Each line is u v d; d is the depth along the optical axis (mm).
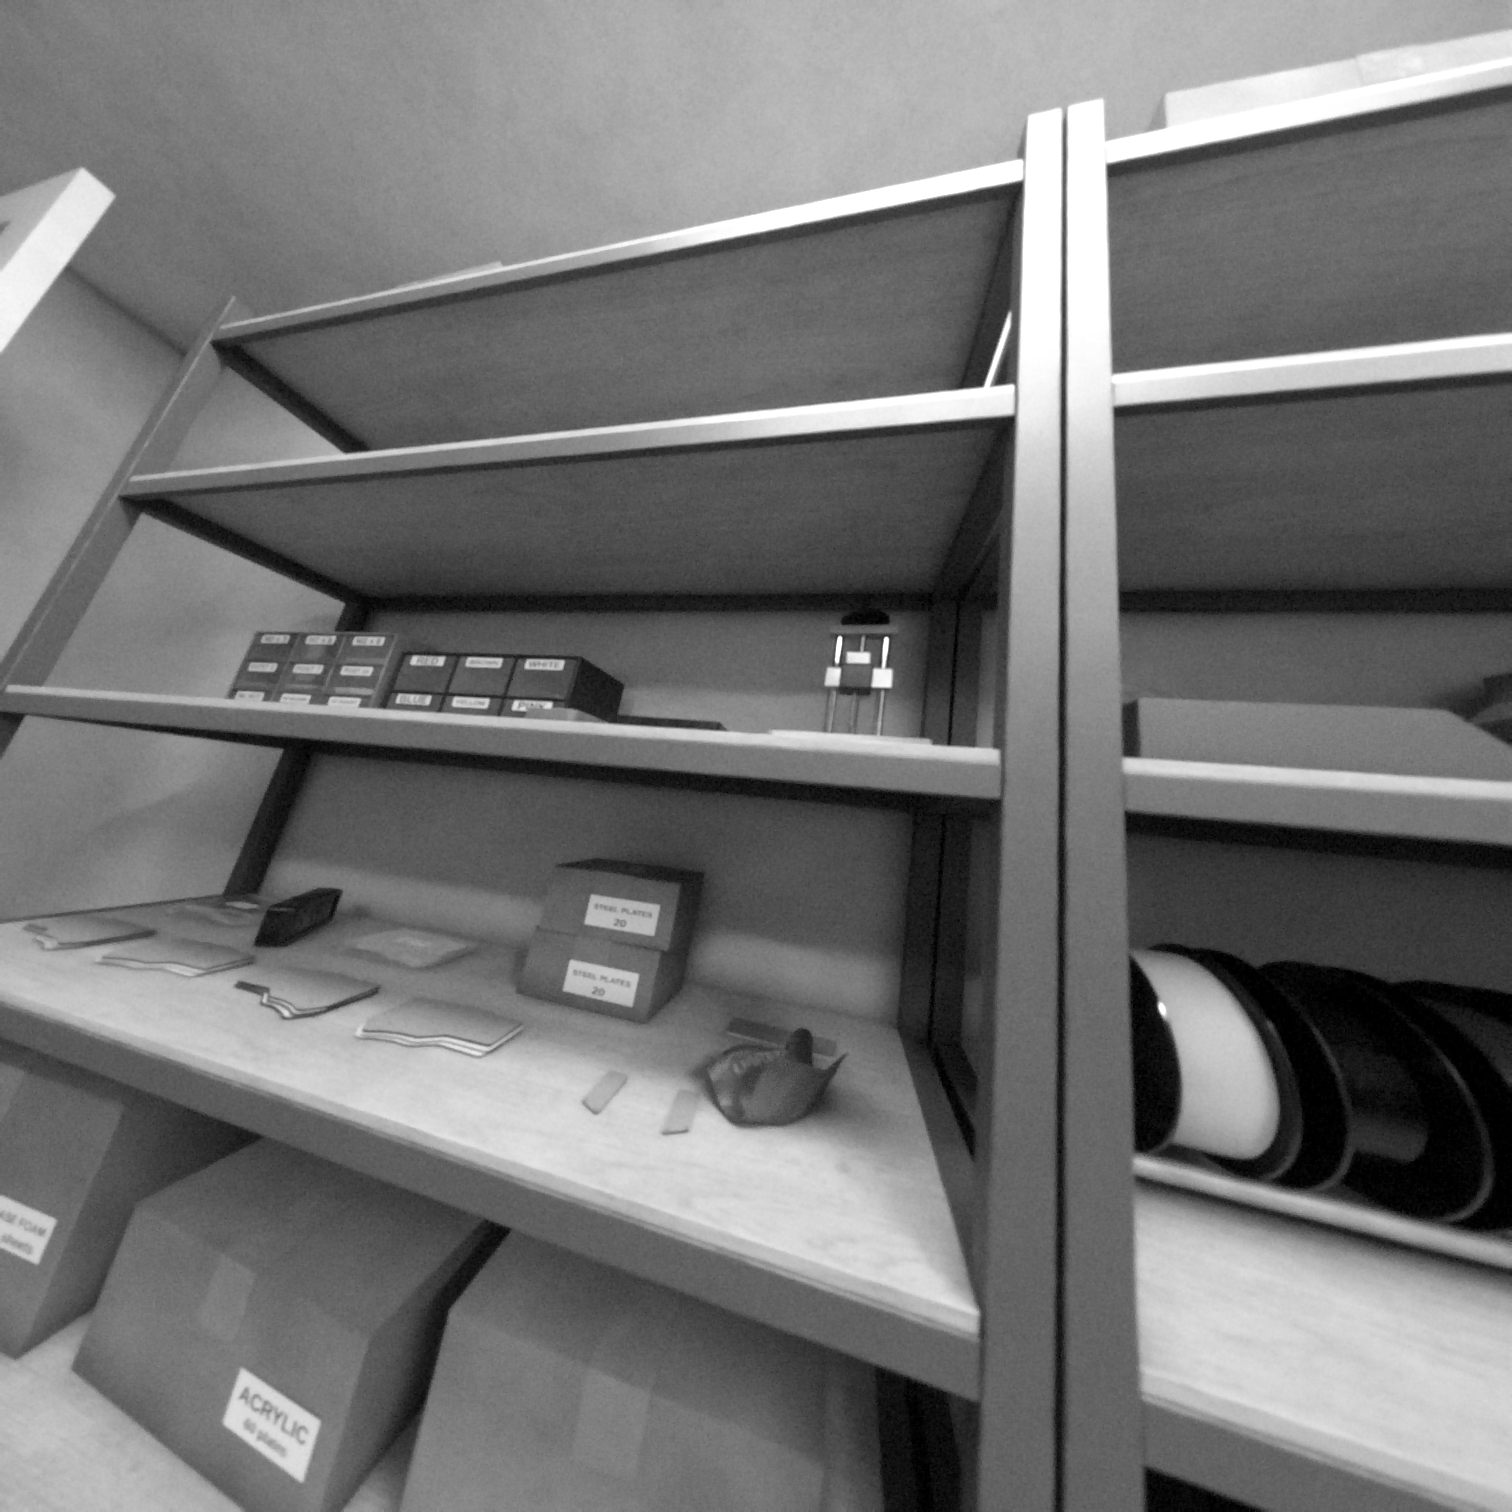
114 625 1289
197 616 1221
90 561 682
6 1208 483
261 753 1036
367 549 839
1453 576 597
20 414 1284
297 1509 358
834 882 707
